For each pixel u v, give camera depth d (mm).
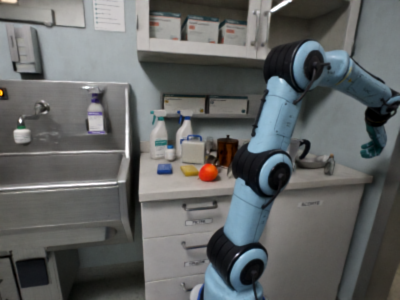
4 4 1000
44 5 1035
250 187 510
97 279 1481
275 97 482
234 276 504
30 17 1035
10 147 1100
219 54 971
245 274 511
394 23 956
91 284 1444
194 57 1024
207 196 854
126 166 950
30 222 757
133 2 1123
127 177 880
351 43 1105
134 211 1296
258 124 513
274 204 970
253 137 518
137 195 1403
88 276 1471
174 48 923
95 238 878
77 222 796
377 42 1030
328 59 505
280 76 478
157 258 905
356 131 1149
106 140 1201
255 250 518
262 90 1411
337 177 1003
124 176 836
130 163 1094
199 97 1259
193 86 1306
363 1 1087
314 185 963
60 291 1108
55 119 1115
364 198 1117
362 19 1096
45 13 1044
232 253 515
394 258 1094
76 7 1067
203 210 895
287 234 1036
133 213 1190
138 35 879
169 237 892
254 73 1370
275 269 1079
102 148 1207
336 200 1052
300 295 1176
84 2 1075
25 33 1002
